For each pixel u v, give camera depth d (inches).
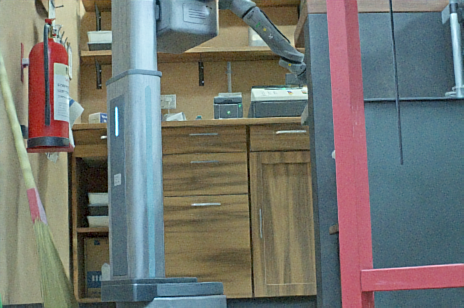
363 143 52.20
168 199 172.14
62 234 163.84
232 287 169.99
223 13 199.71
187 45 117.95
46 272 89.49
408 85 105.31
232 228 171.66
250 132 174.51
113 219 110.33
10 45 121.80
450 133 80.39
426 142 80.24
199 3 113.51
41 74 126.69
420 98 80.34
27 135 128.58
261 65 198.17
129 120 108.34
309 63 106.44
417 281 47.82
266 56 194.99
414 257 79.09
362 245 50.90
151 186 107.59
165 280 106.02
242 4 129.91
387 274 49.18
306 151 174.24
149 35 111.05
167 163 173.17
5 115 117.61
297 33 117.12
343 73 52.34
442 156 80.14
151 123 108.81
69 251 171.82
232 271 170.44
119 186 109.34
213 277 170.18
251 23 130.31
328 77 105.18
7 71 119.51
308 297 172.43
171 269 170.19
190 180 172.80
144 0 111.40
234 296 169.75
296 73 130.55
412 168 79.95
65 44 169.92
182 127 174.28
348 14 52.85
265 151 174.58
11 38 122.56
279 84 197.65
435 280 47.06
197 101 196.59
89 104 195.84
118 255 108.69
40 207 95.81
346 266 51.04
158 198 107.88
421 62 105.77
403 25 106.39
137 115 108.15
